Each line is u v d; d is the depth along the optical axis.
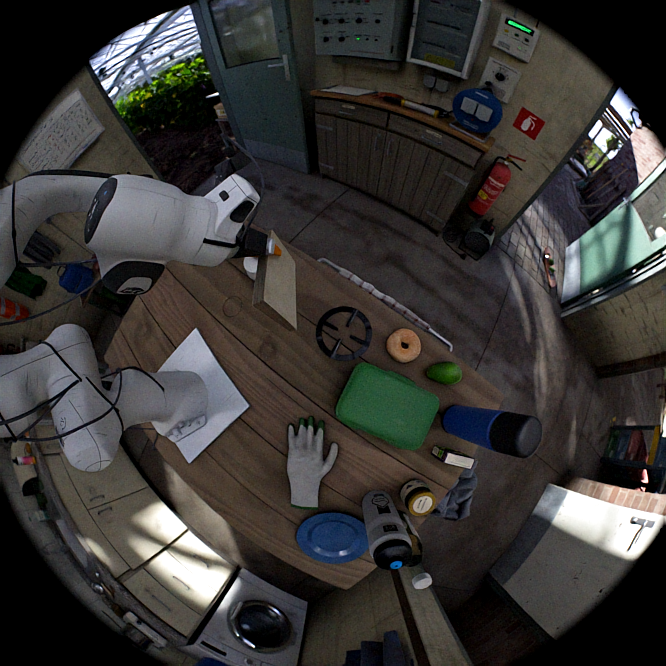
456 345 1.267
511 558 0.726
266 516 0.417
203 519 0.980
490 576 0.741
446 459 0.387
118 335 0.533
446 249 1.437
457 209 1.355
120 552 0.310
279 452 0.462
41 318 0.605
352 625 0.448
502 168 0.759
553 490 0.872
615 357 0.916
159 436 0.459
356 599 0.655
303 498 0.417
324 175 1.593
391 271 1.387
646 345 0.523
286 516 0.419
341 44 0.438
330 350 0.519
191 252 0.197
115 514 0.495
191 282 0.570
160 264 0.189
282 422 0.479
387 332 0.528
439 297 1.344
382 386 0.426
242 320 0.539
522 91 0.319
